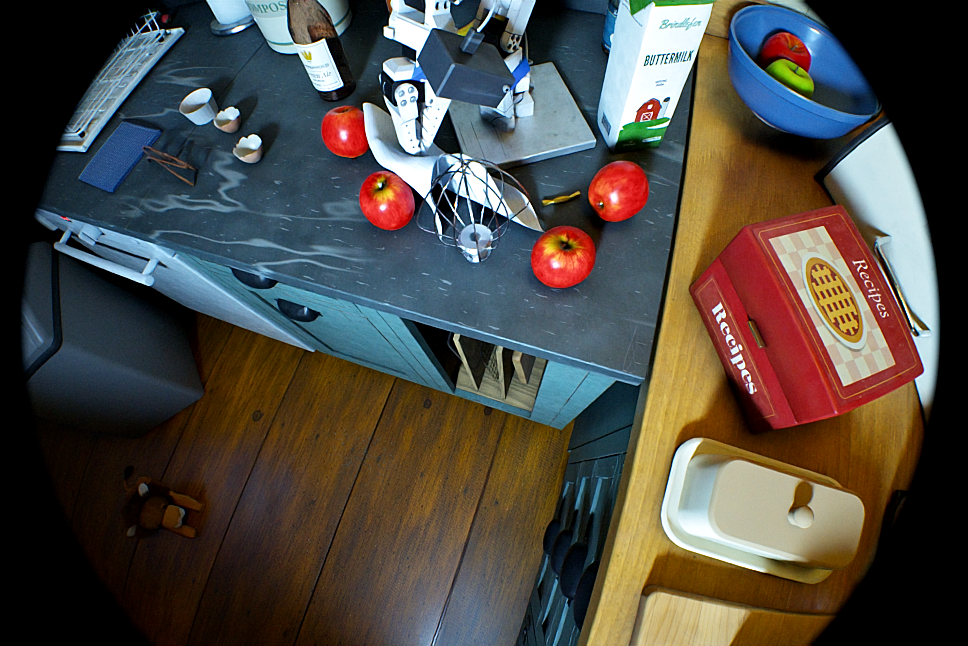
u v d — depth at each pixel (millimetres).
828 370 274
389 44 635
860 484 349
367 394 1362
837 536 283
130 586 1168
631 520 362
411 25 322
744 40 514
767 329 323
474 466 1253
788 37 468
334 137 498
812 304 294
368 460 1284
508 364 944
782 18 488
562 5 634
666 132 522
